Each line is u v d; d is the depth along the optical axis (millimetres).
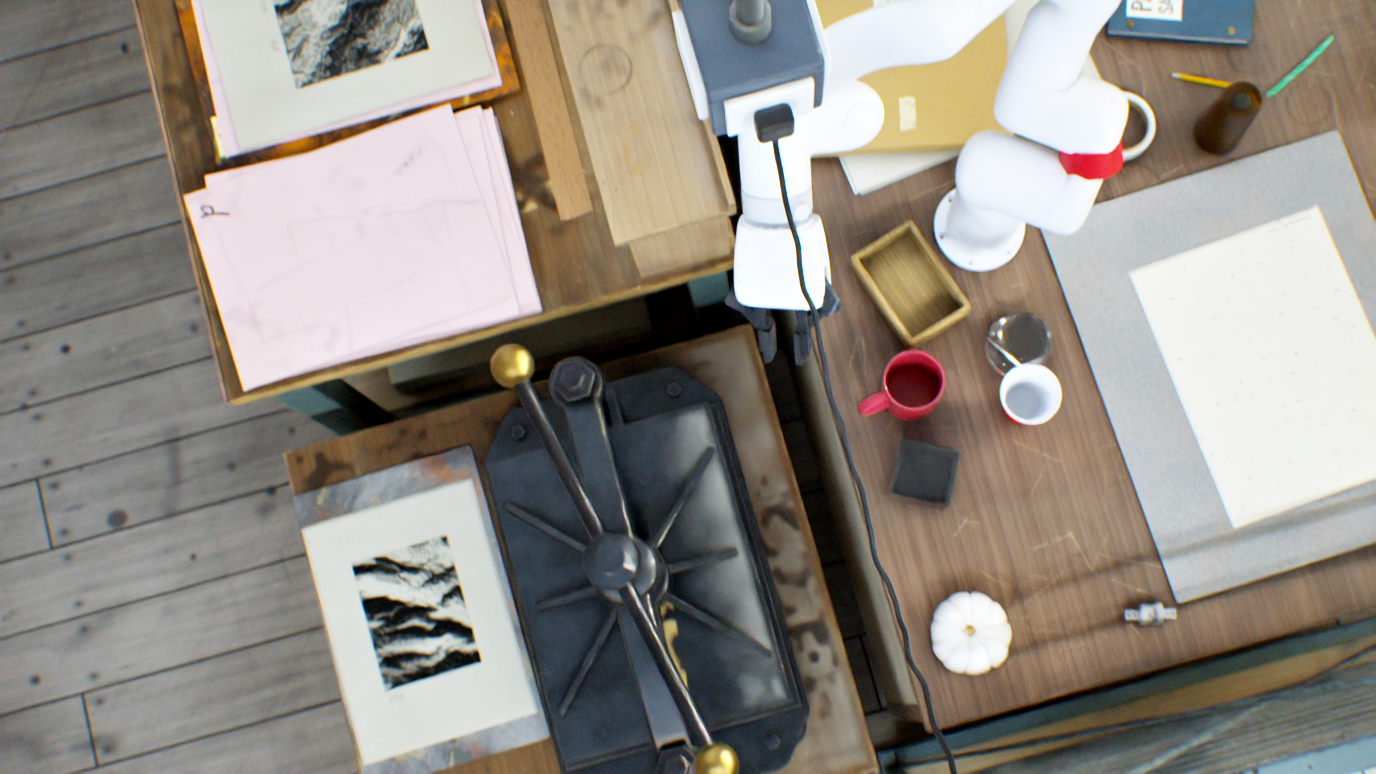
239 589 3376
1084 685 2391
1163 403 2447
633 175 2266
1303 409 2436
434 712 2657
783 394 3393
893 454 2458
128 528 3411
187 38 2600
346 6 2593
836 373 2482
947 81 2514
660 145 2271
